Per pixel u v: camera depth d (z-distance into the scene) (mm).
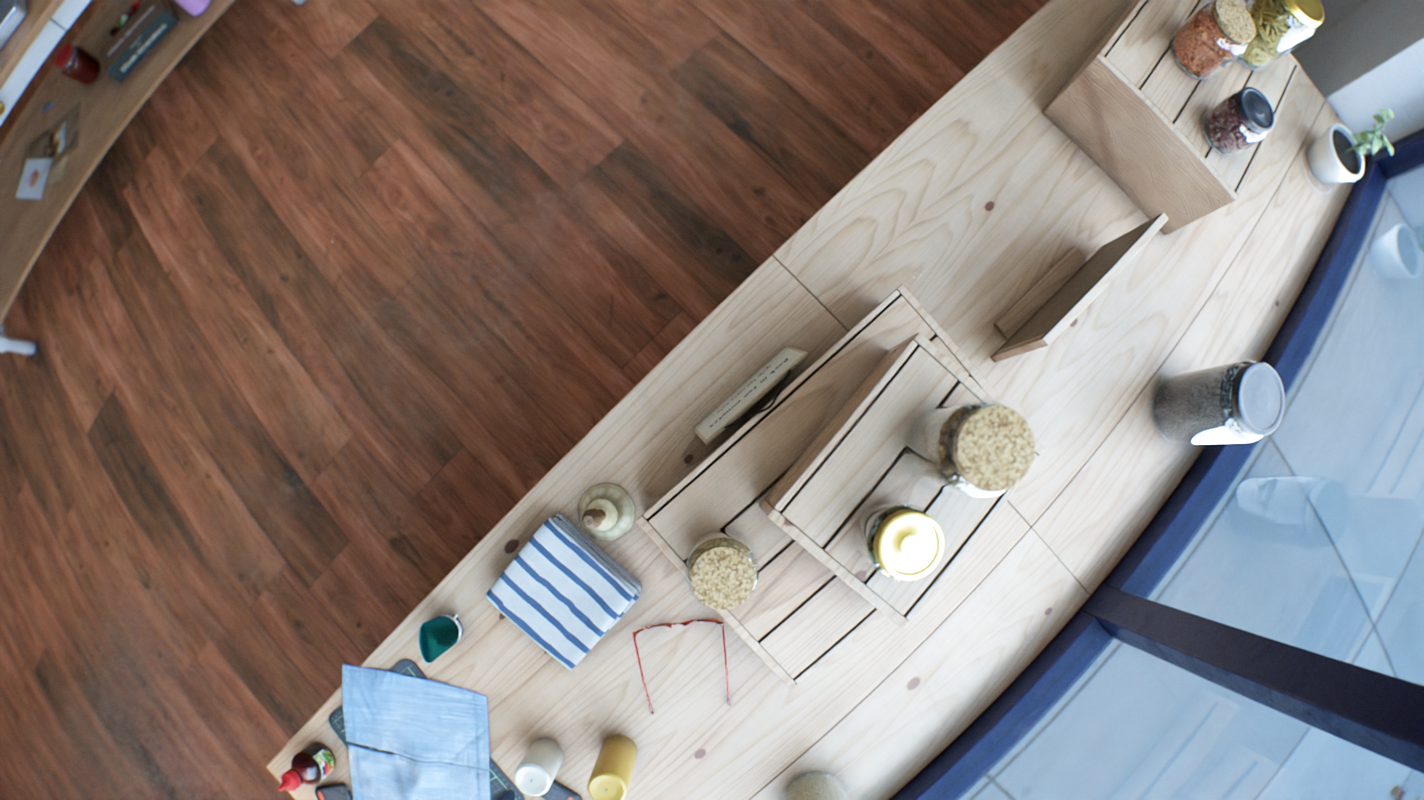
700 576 812
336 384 1669
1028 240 1099
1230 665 658
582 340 1674
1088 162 1108
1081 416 1082
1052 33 1123
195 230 1696
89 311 1685
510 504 1652
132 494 1651
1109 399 1084
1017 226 1100
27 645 1617
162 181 1707
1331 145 1013
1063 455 1078
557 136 1704
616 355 1672
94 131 1516
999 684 1057
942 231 1099
